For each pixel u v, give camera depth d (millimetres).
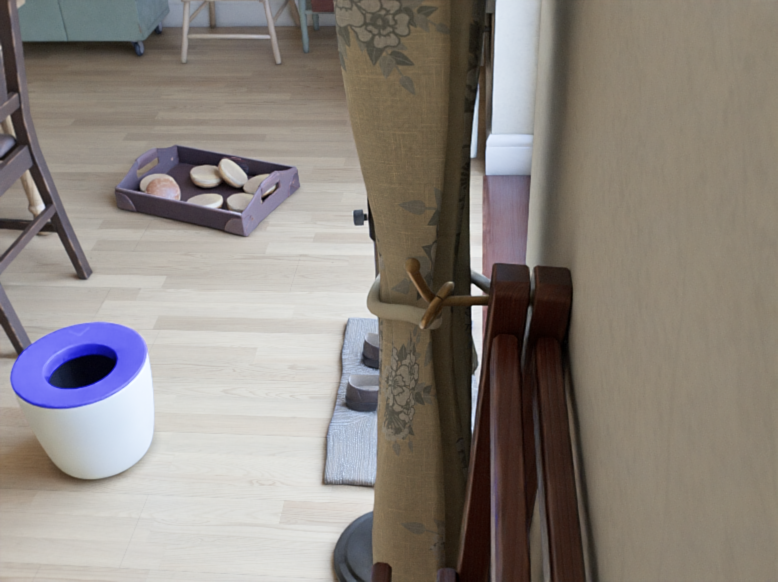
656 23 301
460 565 677
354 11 539
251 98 3821
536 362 528
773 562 175
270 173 3172
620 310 361
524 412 583
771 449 178
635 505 320
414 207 622
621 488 350
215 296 2633
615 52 388
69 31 4164
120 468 2039
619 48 377
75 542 1908
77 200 3140
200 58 4231
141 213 3049
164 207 2983
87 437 1930
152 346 2449
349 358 2349
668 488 268
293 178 3104
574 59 550
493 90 3047
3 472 2083
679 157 263
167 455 2109
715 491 217
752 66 195
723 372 212
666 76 283
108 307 2606
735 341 203
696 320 239
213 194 3029
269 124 3599
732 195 208
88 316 2574
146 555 1873
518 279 535
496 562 412
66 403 1874
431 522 797
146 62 4213
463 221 762
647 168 311
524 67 2963
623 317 353
